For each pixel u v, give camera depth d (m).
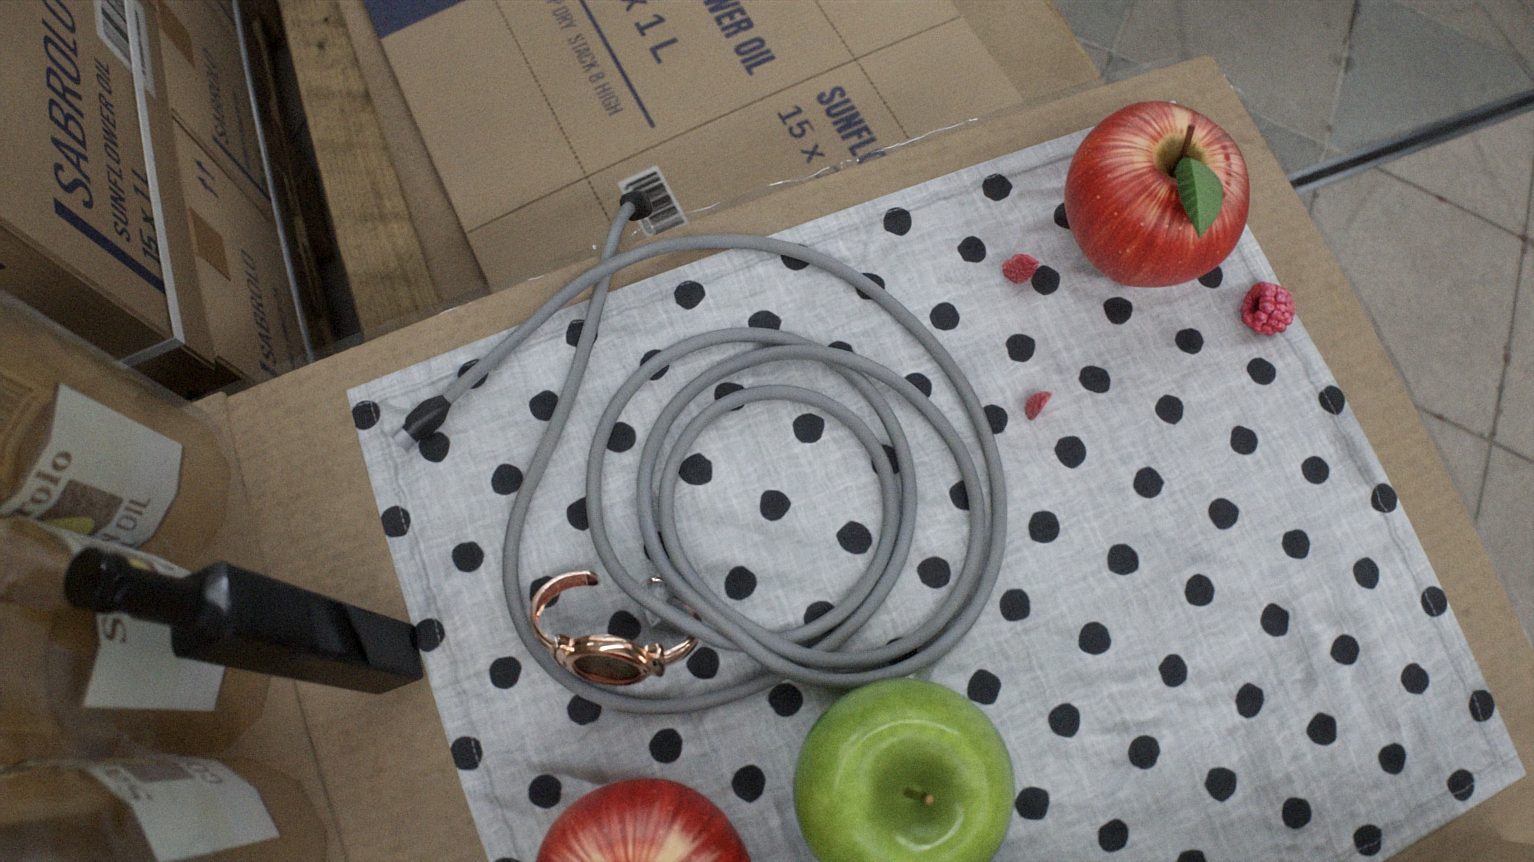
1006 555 0.421
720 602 0.399
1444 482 0.429
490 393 0.441
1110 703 0.403
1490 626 0.410
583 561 0.420
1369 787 0.391
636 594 0.392
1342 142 1.337
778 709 0.403
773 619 0.414
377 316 0.953
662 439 0.431
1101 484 0.429
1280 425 0.436
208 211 0.863
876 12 1.034
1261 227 0.465
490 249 0.958
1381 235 1.296
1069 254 0.459
